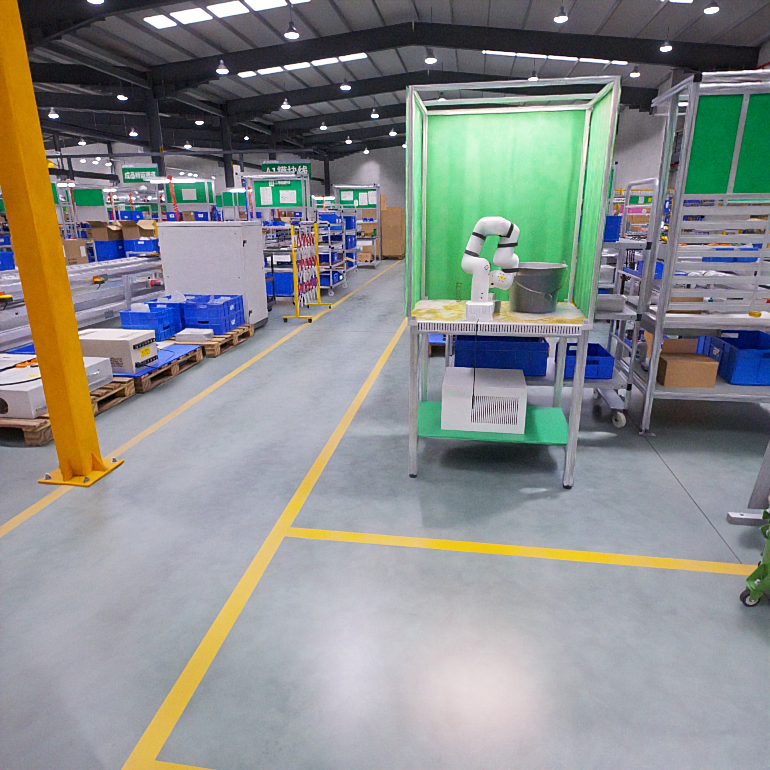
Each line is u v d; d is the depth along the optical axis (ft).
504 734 4.799
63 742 4.762
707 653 5.654
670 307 10.368
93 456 9.595
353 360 16.967
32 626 6.109
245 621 6.155
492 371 10.043
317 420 12.092
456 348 11.789
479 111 9.313
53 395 9.058
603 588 6.639
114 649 5.775
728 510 8.333
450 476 9.481
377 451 10.498
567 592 6.575
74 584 6.797
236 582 6.807
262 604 6.420
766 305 10.118
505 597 6.500
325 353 17.841
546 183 9.567
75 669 5.526
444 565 7.098
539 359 11.638
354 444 10.824
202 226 19.766
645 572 6.925
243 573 6.976
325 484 9.241
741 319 10.159
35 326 8.709
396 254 52.042
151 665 5.566
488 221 8.348
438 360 16.879
